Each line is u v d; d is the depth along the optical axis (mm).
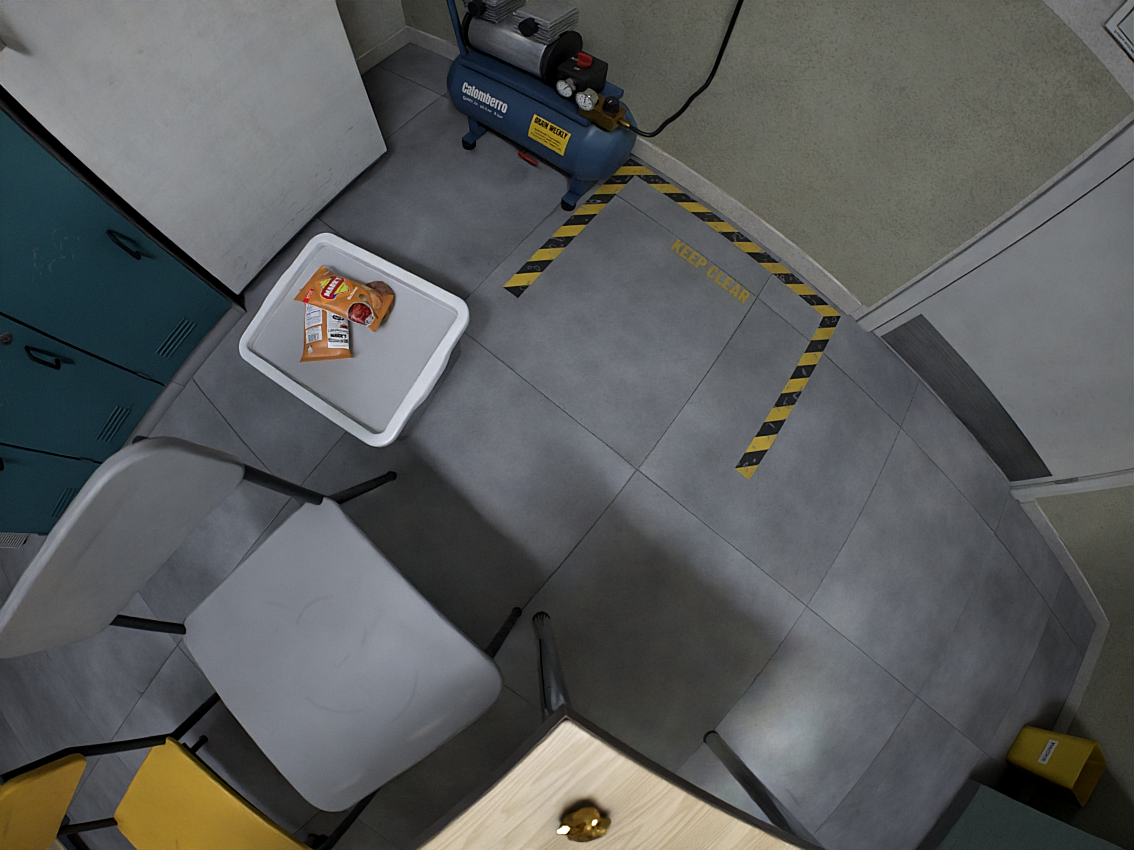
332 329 913
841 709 906
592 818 273
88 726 876
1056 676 822
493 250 1233
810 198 990
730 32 742
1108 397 554
